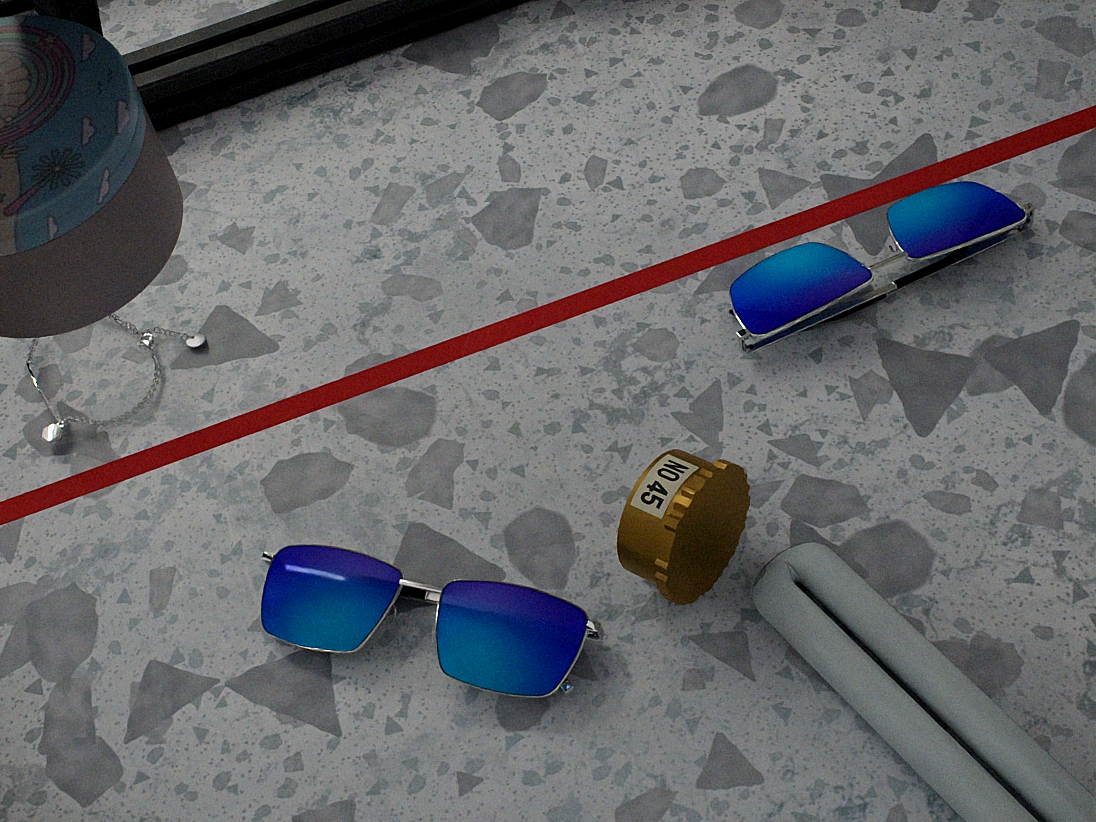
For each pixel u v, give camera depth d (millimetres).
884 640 561
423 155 759
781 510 616
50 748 604
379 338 697
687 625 594
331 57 795
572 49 786
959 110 724
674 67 768
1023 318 652
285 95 798
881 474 619
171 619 629
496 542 627
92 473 677
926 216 670
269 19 789
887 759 552
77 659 625
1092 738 546
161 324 721
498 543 627
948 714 543
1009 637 572
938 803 541
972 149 709
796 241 693
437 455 656
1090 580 580
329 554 615
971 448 620
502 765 572
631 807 556
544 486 639
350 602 603
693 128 742
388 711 592
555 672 575
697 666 583
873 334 658
